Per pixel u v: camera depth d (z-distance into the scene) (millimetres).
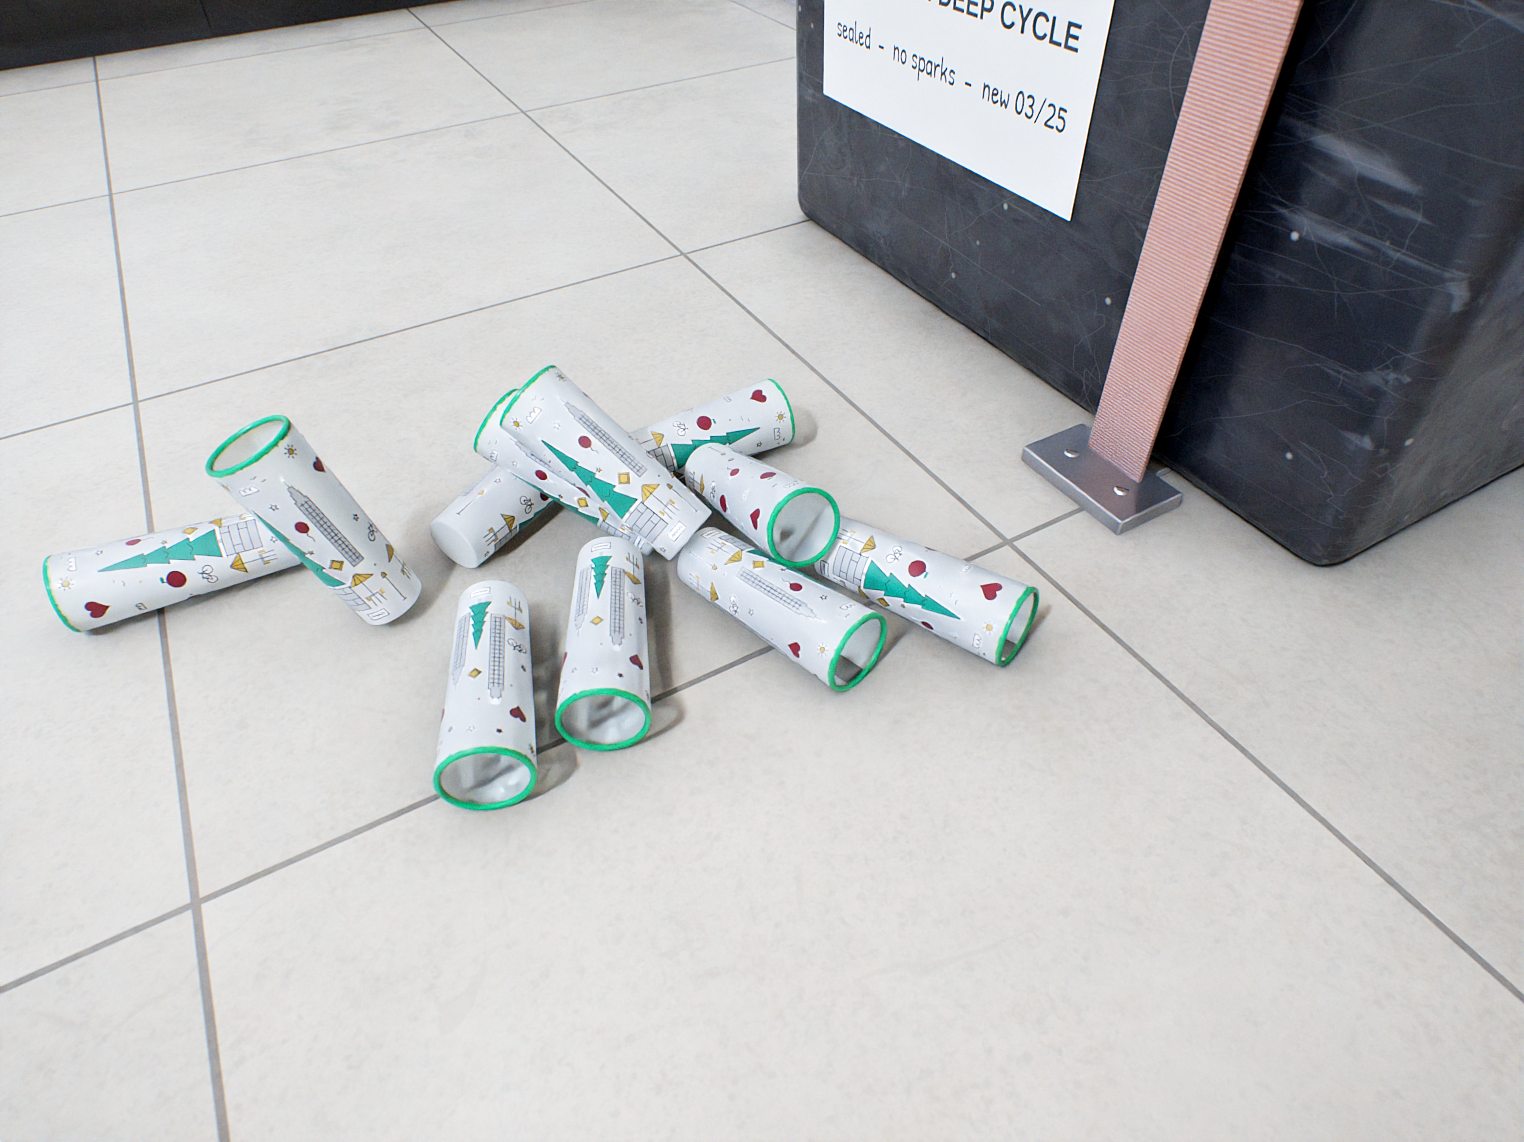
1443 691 318
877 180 513
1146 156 355
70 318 534
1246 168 304
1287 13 274
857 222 545
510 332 510
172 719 324
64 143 741
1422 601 349
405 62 875
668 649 341
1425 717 311
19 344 514
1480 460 363
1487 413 336
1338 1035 240
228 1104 235
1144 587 358
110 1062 243
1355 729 308
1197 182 319
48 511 408
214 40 946
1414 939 258
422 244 592
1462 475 363
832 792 296
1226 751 303
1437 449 332
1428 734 306
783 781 300
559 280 552
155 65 888
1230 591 355
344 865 282
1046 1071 236
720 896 272
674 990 253
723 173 663
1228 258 340
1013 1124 228
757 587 329
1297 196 309
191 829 292
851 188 538
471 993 254
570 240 591
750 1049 242
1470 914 262
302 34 954
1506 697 316
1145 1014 245
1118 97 356
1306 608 348
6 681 338
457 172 677
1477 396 321
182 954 264
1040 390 456
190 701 329
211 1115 234
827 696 324
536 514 388
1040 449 410
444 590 367
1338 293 308
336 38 940
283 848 287
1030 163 408
